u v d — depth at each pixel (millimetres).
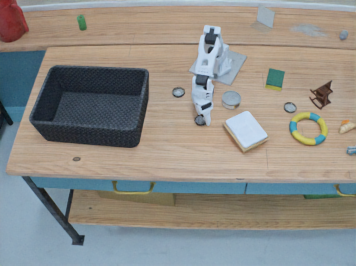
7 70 1925
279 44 1454
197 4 1598
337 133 1201
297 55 1409
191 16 1566
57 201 1958
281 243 1786
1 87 2042
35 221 1896
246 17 1552
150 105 1295
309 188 1227
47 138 1203
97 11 1617
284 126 1225
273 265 1726
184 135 1220
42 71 1415
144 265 1754
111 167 1163
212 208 1656
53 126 1130
